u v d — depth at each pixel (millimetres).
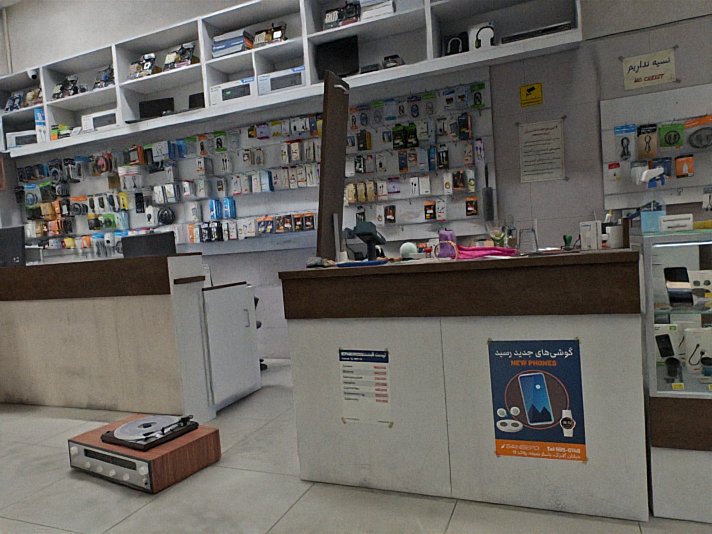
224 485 2142
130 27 4905
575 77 3481
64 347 3475
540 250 1983
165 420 2454
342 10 3863
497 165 3723
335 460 2064
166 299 3099
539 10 3522
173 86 4724
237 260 4657
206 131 4631
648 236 1596
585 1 3423
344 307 1969
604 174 3435
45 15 5316
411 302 1865
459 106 3668
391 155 3990
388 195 4026
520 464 1784
